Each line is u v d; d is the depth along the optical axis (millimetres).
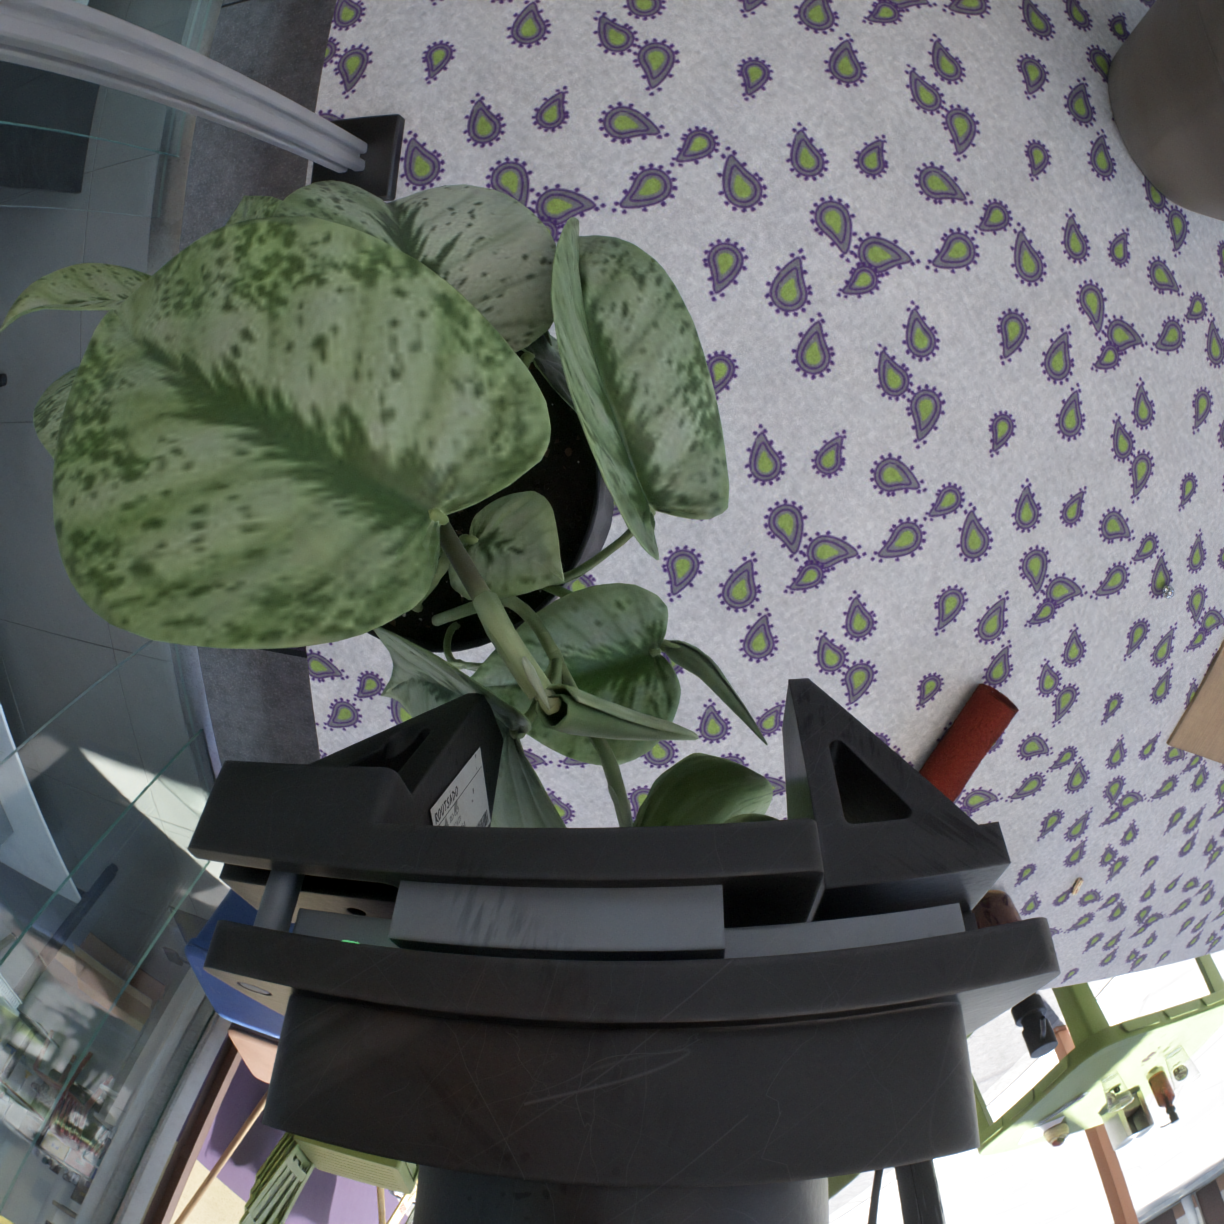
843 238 350
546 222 359
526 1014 60
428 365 107
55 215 1046
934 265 350
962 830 94
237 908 1291
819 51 297
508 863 74
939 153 318
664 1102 55
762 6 287
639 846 74
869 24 284
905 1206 341
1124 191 304
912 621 450
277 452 100
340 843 78
